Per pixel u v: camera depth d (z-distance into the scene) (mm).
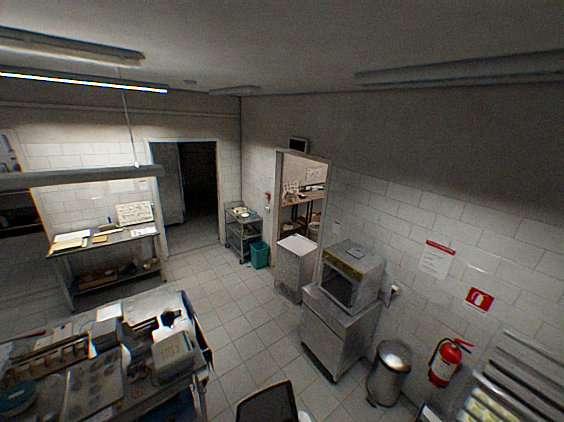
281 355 2642
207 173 7781
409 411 2209
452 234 1728
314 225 4771
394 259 2152
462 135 1572
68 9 697
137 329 1831
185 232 5125
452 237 1731
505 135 1402
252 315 3138
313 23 677
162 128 3384
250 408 1449
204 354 1905
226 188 4347
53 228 3027
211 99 3652
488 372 1706
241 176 4445
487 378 1323
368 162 2187
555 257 1327
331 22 661
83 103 2795
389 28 675
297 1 553
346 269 2032
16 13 759
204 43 956
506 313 1555
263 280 3813
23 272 3629
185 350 1553
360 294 2029
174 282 3635
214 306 3241
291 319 3117
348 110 2258
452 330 1855
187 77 2032
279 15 638
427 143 1753
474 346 1748
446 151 1664
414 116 1791
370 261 2080
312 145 2746
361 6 556
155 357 1497
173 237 4895
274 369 2492
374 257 2146
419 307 2042
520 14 543
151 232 3256
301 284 3286
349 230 2525
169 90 3275
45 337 1737
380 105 1992
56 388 1435
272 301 3396
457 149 1609
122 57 1153
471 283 1688
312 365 2558
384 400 2197
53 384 1454
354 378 2457
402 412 2196
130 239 3089
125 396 1419
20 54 1481
